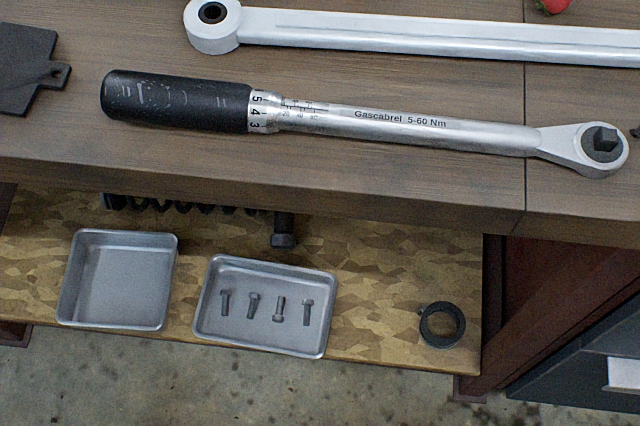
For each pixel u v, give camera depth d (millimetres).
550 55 420
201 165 405
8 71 424
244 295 1075
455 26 424
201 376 1220
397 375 1217
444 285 1081
